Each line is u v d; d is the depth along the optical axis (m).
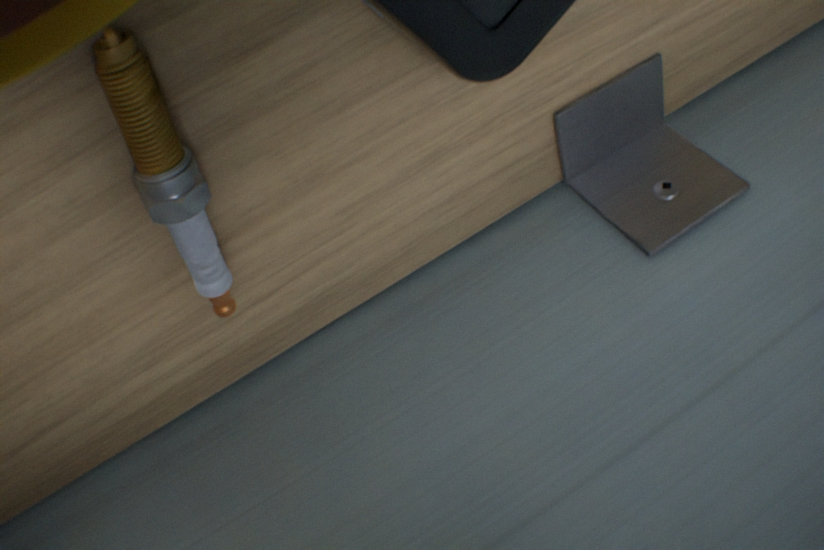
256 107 0.189
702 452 0.197
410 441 0.218
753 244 0.231
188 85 0.177
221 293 0.197
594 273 0.238
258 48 0.180
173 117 0.180
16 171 0.167
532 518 0.196
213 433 0.233
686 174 0.250
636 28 0.236
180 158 0.174
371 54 0.196
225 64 0.178
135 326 0.208
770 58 0.278
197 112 0.182
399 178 0.225
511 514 0.198
